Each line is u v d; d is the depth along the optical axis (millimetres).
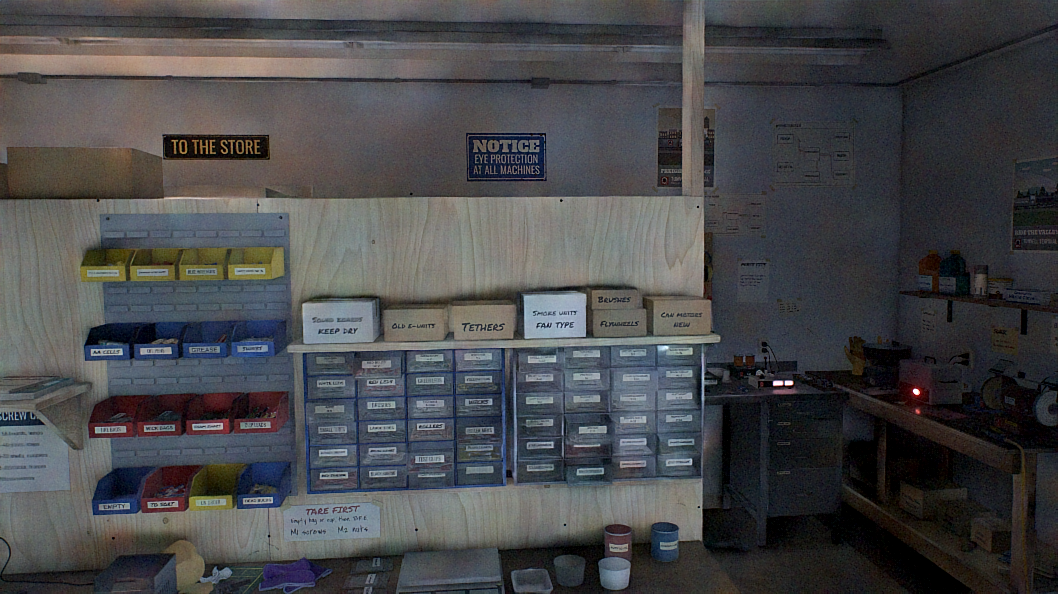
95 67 4163
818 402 4328
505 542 2145
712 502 5015
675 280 2141
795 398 4301
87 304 1994
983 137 4205
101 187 2094
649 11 3241
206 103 4557
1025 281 3908
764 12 3272
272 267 1900
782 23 3443
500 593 1753
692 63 2110
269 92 4587
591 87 4770
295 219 2030
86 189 2089
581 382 2046
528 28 3397
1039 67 3790
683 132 2196
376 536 2107
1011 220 3998
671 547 2050
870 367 4545
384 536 2111
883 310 5055
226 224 2011
